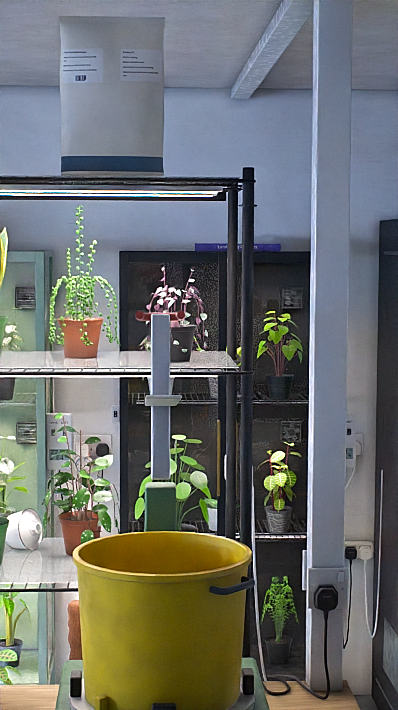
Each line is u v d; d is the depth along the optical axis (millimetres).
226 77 4356
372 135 4707
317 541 2487
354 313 4765
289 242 4726
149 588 1989
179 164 4676
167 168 4675
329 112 2410
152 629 1998
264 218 4713
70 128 2665
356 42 3600
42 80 4458
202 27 3365
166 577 1979
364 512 4838
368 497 4834
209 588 2014
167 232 4697
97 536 2819
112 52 2657
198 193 2812
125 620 2008
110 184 2644
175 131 4664
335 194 2426
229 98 4665
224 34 3474
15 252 4220
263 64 3774
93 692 2078
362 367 4786
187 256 4255
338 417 2466
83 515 2829
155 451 2300
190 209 4694
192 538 2271
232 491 2996
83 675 2292
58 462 4338
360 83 4499
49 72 4251
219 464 4288
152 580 1980
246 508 2577
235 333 2963
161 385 2311
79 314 2787
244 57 3895
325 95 2407
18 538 2827
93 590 2043
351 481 4824
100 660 2050
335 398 2462
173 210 4691
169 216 4692
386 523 4583
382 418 4657
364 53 3803
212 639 2032
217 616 2033
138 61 2661
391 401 4491
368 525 4844
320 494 2478
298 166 4702
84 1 3015
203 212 4698
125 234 4689
